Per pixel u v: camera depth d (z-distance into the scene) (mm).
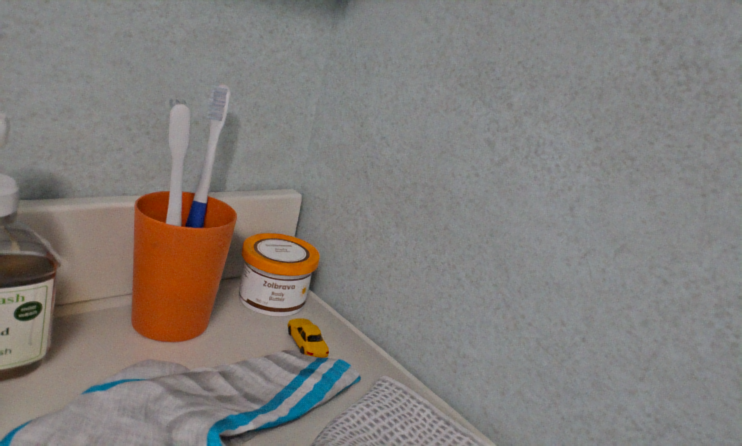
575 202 426
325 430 413
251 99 573
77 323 498
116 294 540
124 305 534
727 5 358
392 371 529
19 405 410
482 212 482
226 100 507
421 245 531
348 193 596
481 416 497
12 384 426
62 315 504
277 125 602
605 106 408
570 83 424
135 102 508
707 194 369
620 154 403
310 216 641
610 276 412
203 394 416
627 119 398
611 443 421
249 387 444
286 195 617
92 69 479
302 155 636
